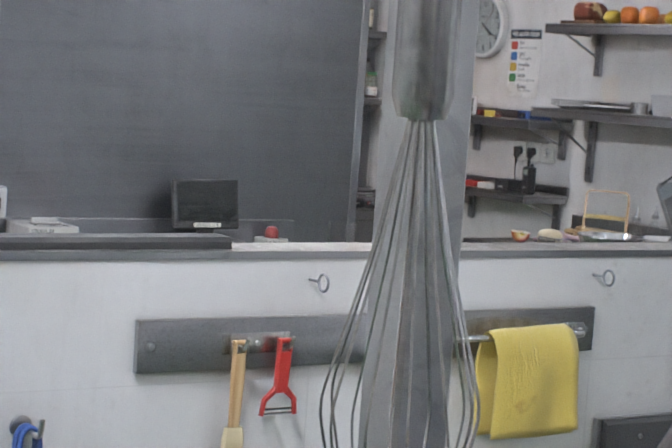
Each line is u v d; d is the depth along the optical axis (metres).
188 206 4.635
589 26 6.123
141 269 2.285
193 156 4.738
